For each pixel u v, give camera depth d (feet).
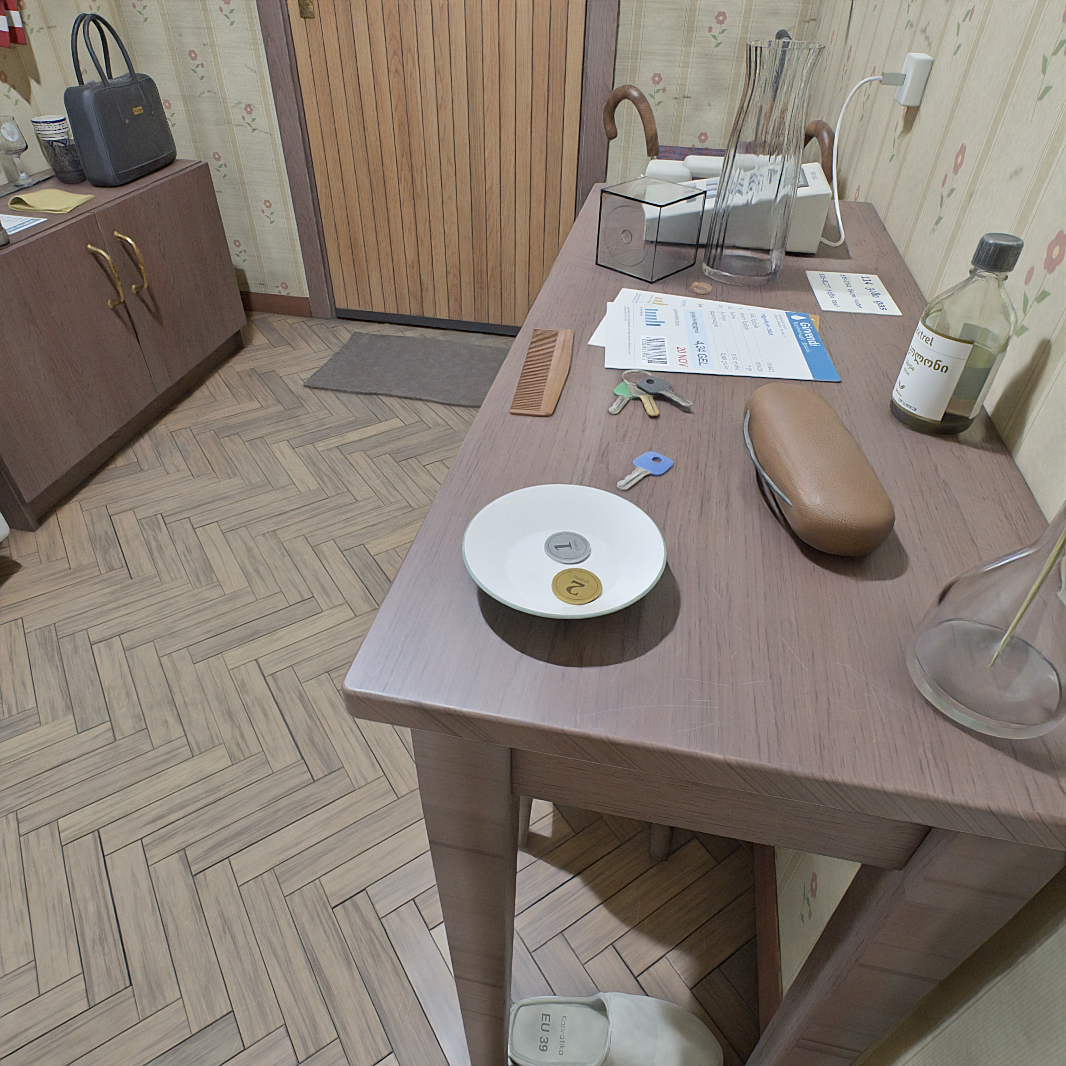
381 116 6.860
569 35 6.164
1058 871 1.175
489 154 6.878
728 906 3.366
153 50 6.896
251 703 4.194
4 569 5.019
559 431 1.715
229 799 3.733
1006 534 1.447
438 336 7.984
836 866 2.480
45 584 4.912
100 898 3.345
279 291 8.221
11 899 3.334
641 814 1.412
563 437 1.695
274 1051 2.903
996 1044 1.417
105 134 5.610
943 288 2.256
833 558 1.382
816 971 1.785
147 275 6.002
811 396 1.615
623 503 1.376
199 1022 2.975
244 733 4.038
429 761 1.348
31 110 6.029
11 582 4.922
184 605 4.784
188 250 6.462
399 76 6.618
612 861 3.518
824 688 1.144
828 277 2.503
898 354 2.061
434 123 6.806
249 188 7.546
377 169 7.171
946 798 1.003
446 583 1.312
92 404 5.612
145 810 3.680
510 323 7.905
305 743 3.995
